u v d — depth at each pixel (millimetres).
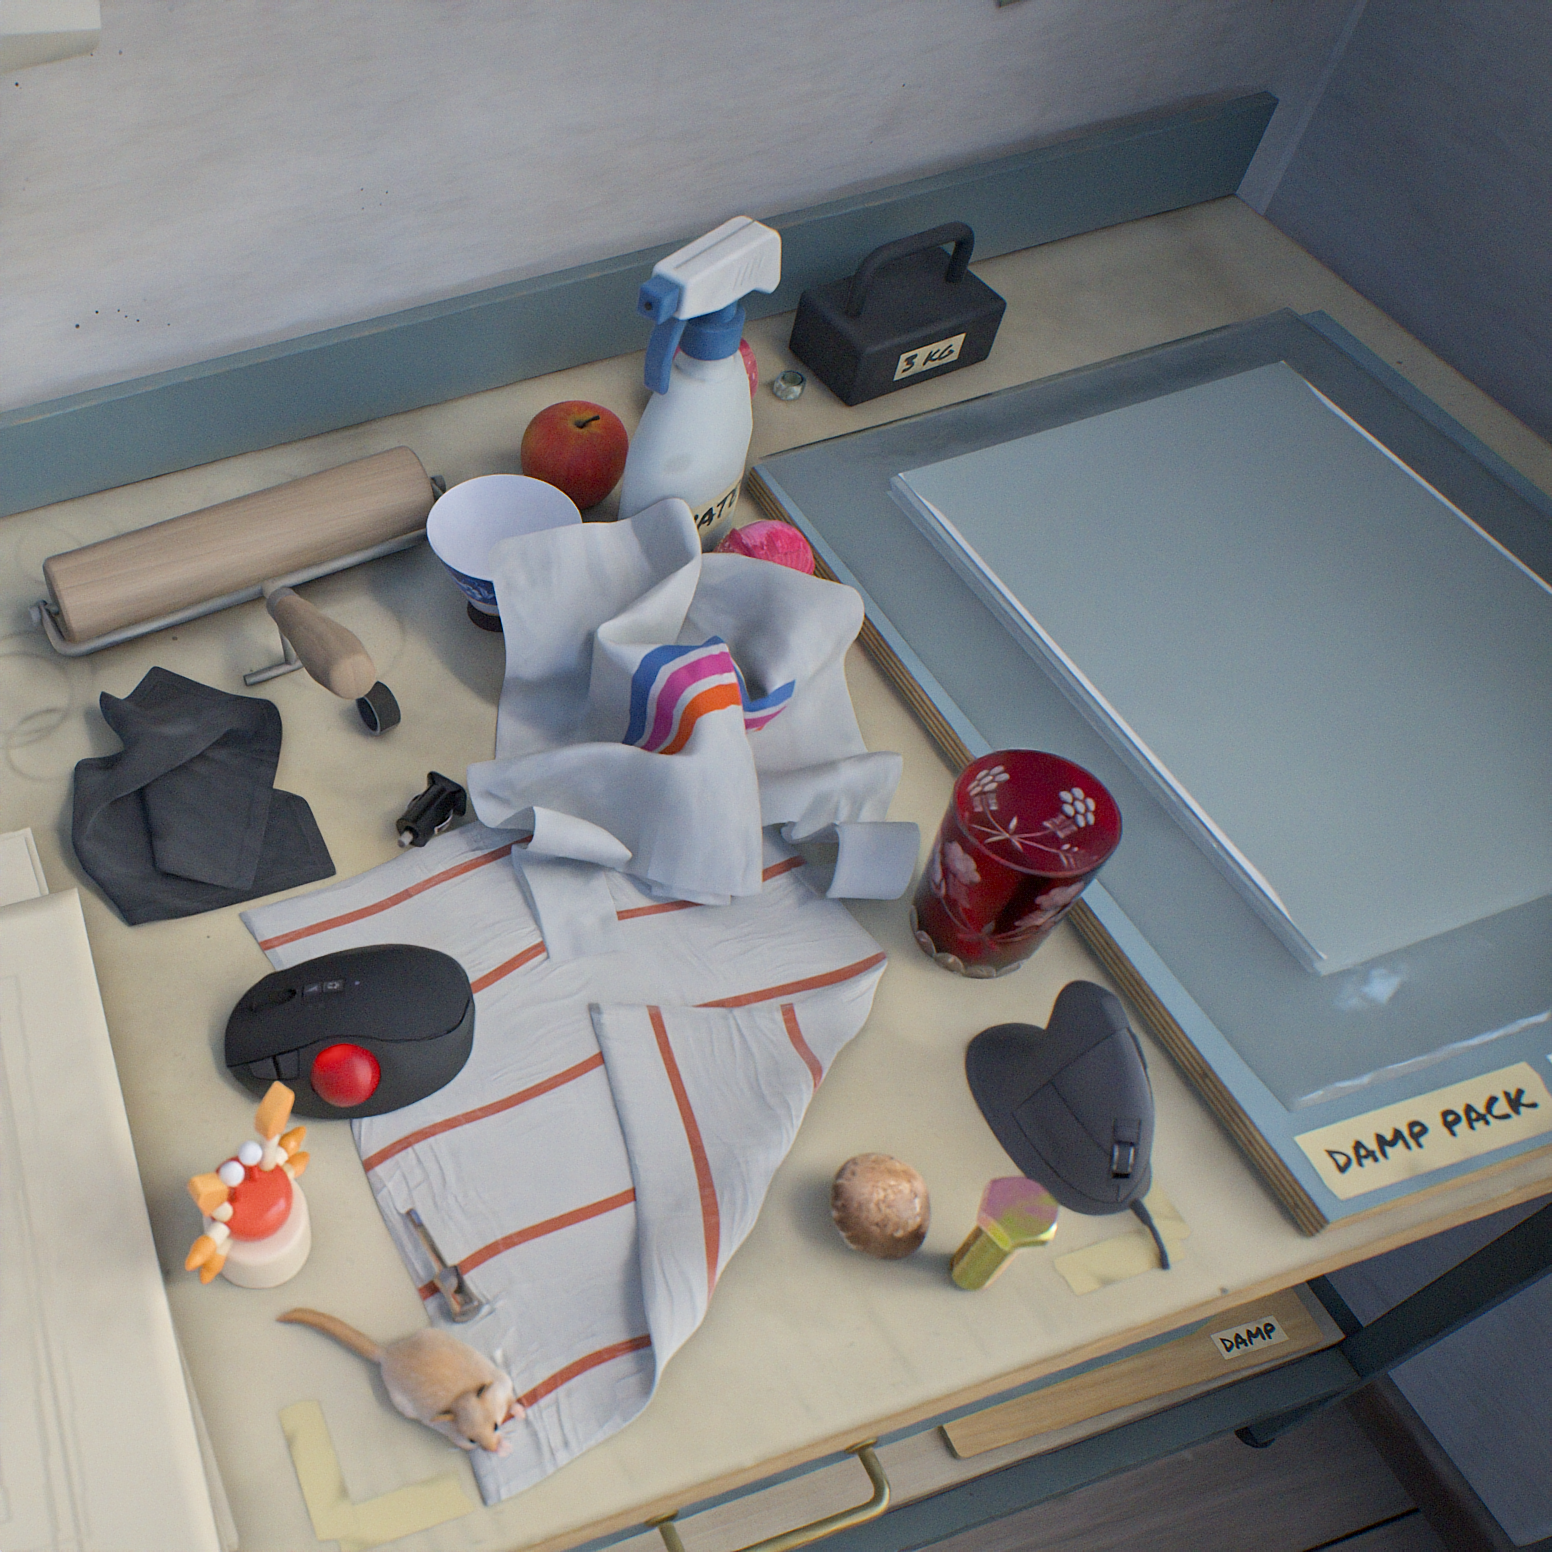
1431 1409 1415
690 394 822
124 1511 636
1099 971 772
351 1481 656
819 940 792
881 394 1028
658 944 798
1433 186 1084
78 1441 653
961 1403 680
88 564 905
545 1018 777
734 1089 742
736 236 772
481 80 934
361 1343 679
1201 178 1114
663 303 752
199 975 807
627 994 782
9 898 822
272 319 1020
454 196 990
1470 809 774
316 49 888
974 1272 667
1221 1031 729
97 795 837
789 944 792
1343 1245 685
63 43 661
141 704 913
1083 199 1095
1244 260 1091
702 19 947
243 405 1012
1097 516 910
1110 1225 697
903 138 1062
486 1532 640
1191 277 1084
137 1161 748
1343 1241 686
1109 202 1105
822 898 806
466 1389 645
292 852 847
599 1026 770
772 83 997
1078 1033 690
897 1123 733
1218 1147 715
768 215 1078
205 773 868
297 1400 677
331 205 969
